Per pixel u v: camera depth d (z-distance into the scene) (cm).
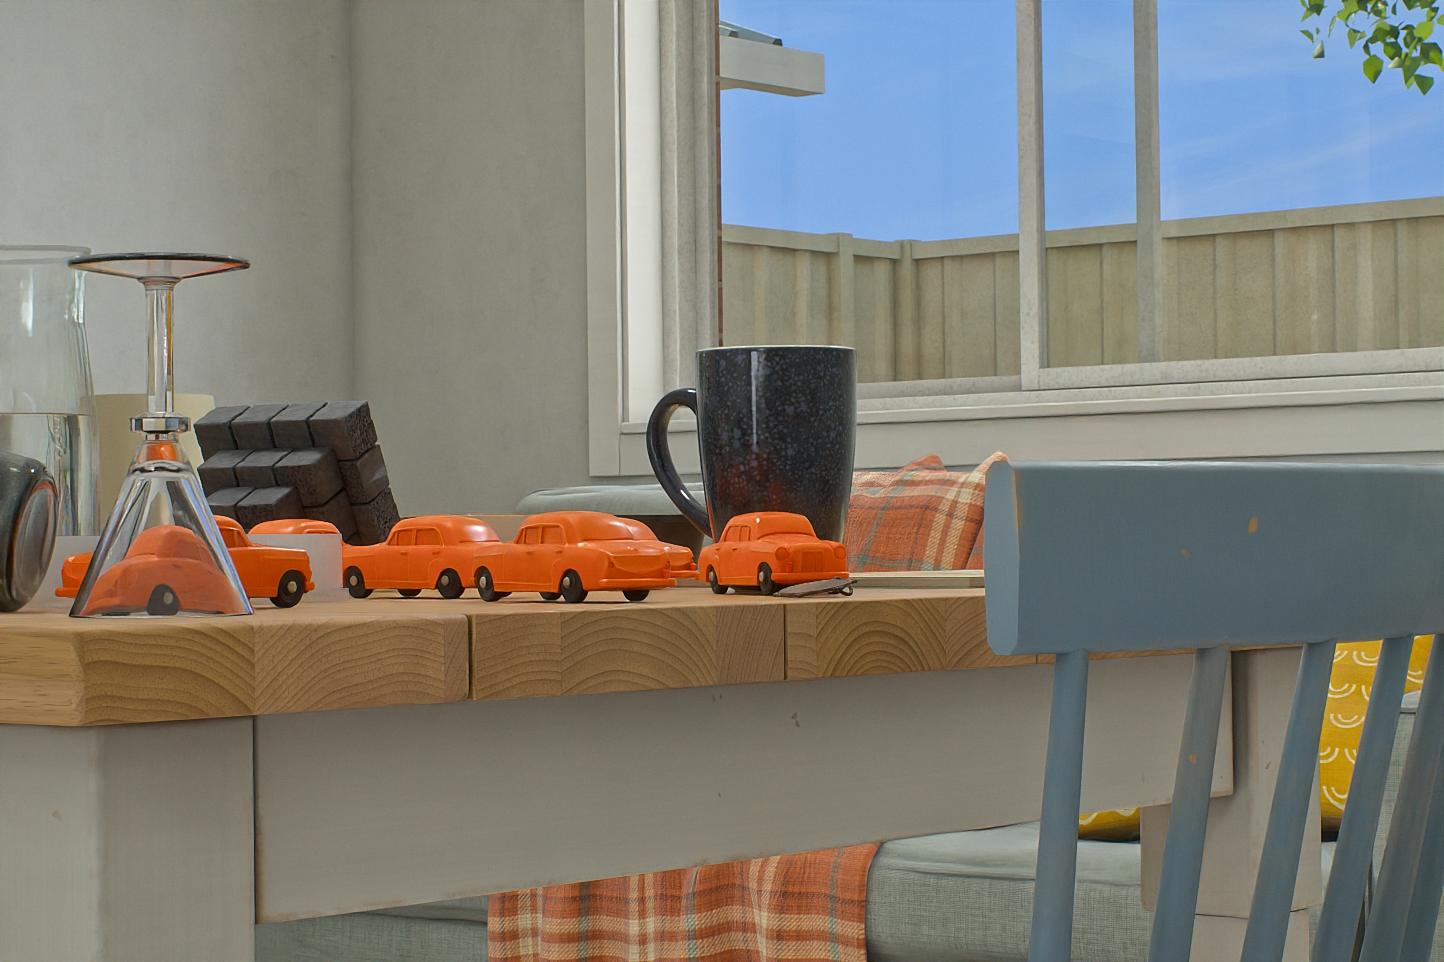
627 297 501.4
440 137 529.0
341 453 168.2
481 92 522.9
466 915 405.0
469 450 523.9
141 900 106.3
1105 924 338.8
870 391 486.3
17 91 488.8
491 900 396.3
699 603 126.7
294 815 112.8
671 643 122.0
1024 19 464.2
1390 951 129.9
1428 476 124.6
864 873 359.1
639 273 503.6
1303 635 116.9
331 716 114.3
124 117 505.1
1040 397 460.2
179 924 107.5
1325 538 117.5
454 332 526.4
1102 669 153.4
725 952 372.6
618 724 126.2
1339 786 341.9
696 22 510.0
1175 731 158.4
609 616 119.3
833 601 129.9
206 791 108.6
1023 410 449.1
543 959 387.8
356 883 115.0
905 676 141.0
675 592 155.8
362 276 541.0
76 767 105.6
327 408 169.2
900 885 356.4
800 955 363.9
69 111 496.6
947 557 419.6
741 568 145.4
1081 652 110.4
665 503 453.8
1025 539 108.7
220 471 169.0
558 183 511.4
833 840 136.8
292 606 127.2
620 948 384.3
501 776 121.0
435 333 529.3
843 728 137.5
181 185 513.9
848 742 137.7
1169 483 112.3
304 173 534.8
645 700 127.5
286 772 112.5
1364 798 124.2
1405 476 122.7
